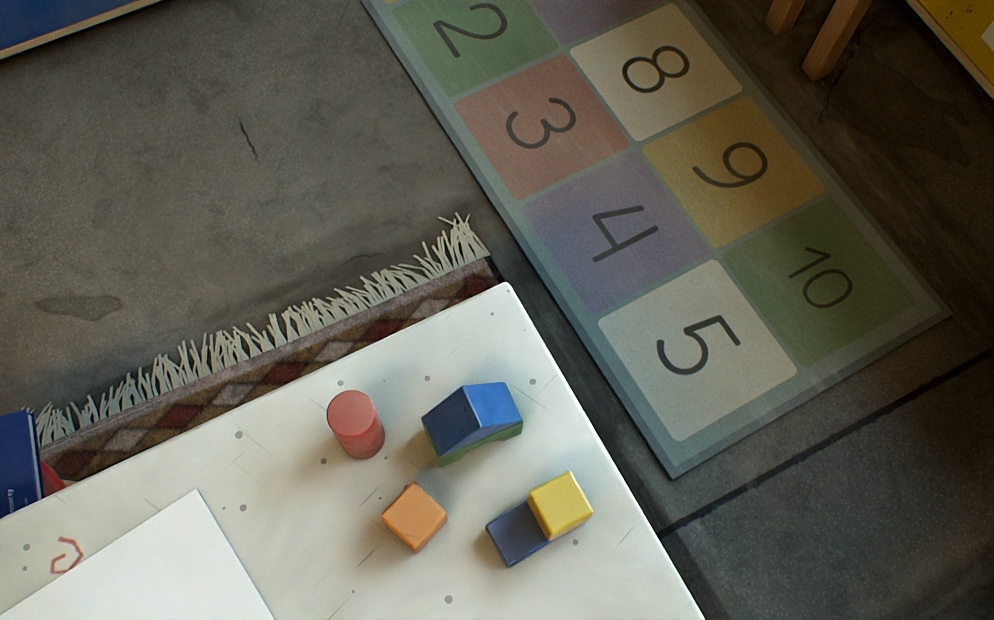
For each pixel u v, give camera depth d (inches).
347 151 59.77
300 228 57.43
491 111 60.97
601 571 28.88
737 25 64.59
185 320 54.79
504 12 64.33
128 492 29.57
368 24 63.96
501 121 60.66
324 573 28.68
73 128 60.05
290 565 28.76
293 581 28.57
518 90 61.69
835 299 55.95
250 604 28.19
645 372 53.81
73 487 29.61
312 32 63.59
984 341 55.30
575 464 30.23
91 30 63.27
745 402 53.20
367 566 28.80
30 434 38.77
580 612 28.37
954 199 59.24
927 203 59.08
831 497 51.31
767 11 65.15
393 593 28.49
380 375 31.33
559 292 55.77
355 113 60.97
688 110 61.32
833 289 56.22
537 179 58.93
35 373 53.28
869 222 58.16
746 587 49.27
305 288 55.79
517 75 62.19
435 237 57.37
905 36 64.50
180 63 62.31
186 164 59.13
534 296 55.88
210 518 29.21
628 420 52.86
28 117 60.32
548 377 31.43
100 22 61.50
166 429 51.96
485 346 31.84
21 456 38.31
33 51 62.46
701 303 55.66
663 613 28.41
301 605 28.29
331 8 64.46
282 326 54.76
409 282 55.94
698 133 60.60
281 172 59.03
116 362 53.64
